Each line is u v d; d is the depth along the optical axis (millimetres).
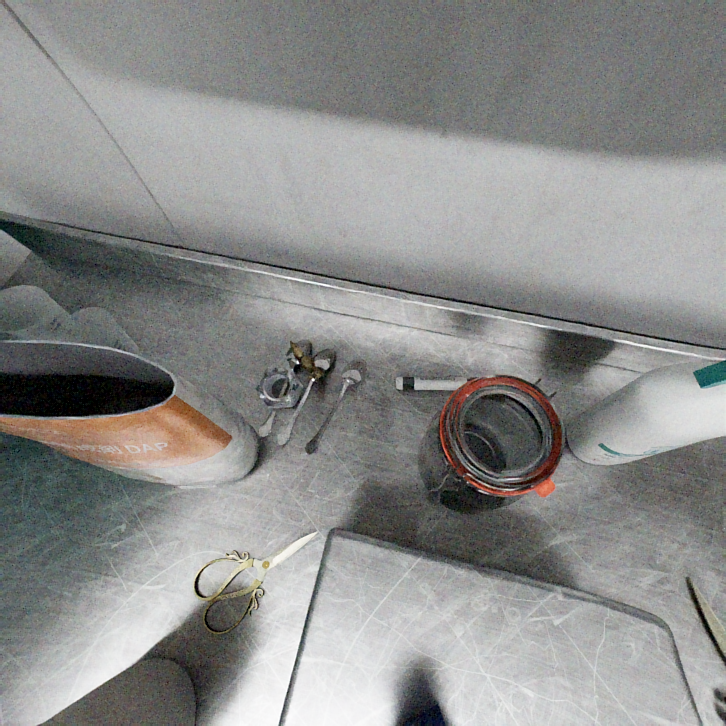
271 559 434
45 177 531
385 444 484
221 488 469
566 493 458
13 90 430
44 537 454
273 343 539
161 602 425
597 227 393
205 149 420
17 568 444
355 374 500
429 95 317
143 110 396
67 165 498
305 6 286
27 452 490
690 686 398
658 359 476
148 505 463
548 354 525
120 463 350
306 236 509
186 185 476
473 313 481
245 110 367
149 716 337
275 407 494
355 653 309
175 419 289
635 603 417
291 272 508
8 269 829
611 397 394
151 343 543
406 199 417
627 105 295
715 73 281
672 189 343
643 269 428
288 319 553
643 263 420
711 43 271
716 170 327
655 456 472
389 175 395
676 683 304
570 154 333
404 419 495
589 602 319
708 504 452
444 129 339
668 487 458
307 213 471
